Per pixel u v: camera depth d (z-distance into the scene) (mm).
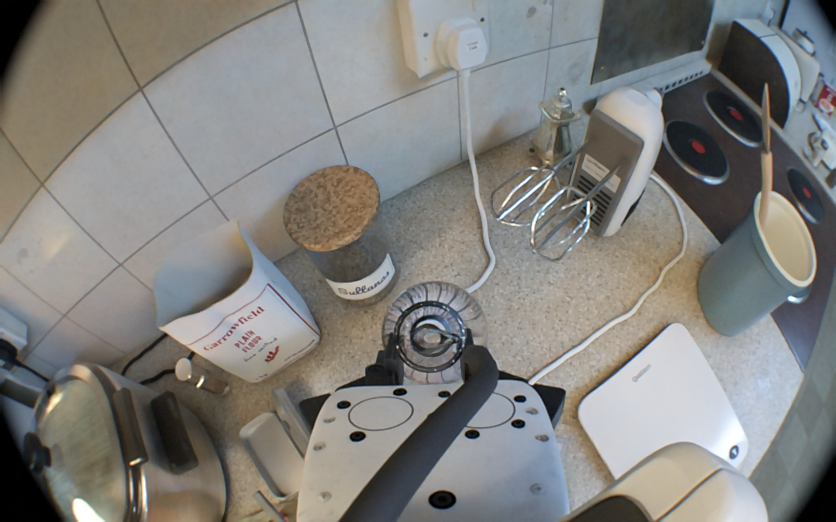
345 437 122
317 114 335
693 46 596
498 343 370
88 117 178
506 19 353
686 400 286
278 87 288
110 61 163
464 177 491
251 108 287
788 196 432
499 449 111
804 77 544
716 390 282
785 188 443
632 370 317
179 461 210
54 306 247
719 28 604
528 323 378
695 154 487
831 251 350
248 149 317
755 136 512
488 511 82
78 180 203
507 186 477
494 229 443
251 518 258
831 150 426
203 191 316
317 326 382
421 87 377
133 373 367
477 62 312
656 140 290
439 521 79
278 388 301
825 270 335
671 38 528
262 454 317
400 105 382
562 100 400
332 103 335
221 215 351
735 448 234
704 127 536
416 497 89
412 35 291
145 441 196
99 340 333
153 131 236
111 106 190
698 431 263
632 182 327
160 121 235
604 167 336
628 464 265
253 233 398
